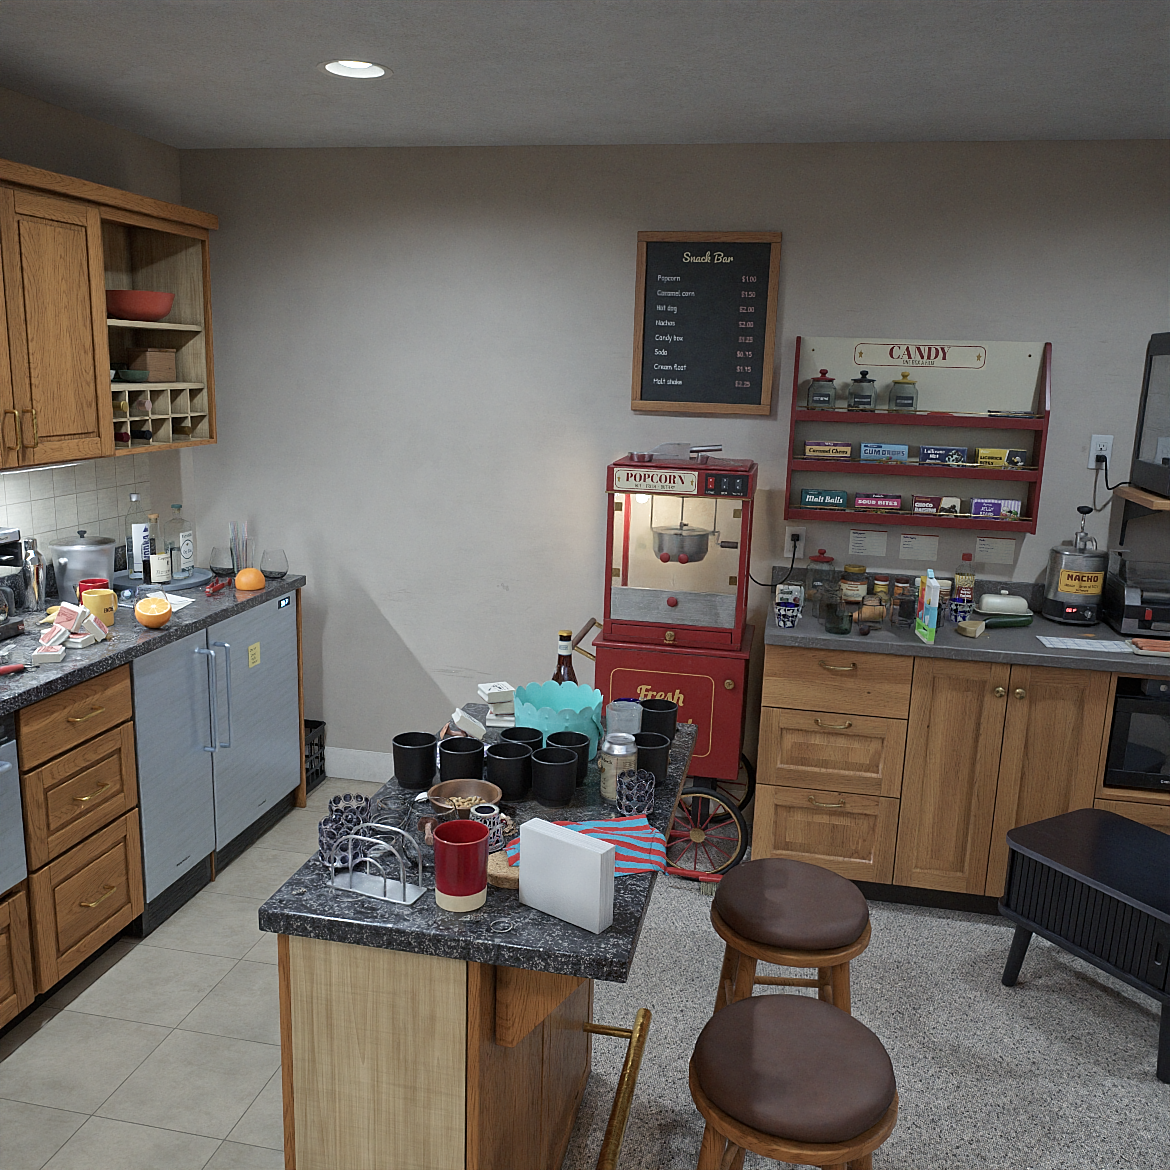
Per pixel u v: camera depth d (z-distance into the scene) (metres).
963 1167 2.323
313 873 1.651
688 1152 2.342
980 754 3.233
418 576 4.133
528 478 3.966
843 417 3.571
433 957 1.521
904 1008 2.898
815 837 3.391
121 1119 2.389
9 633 2.917
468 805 1.865
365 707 4.291
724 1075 1.609
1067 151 3.394
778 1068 1.623
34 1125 2.362
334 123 3.474
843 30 2.367
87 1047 2.631
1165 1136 2.437
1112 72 2.628
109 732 2.847
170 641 3.058
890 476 3.690
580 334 3.822
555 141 3.651
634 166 3.671
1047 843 2.911
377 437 4.056
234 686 3.491
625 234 3.722
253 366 4.102
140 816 3.031
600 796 1.979
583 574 3.995
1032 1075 2.636
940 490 3.665
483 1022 1.550
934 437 3.635
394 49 2.619
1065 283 3.469
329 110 3.292
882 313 3.601
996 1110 2.506
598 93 2.985
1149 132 3.251
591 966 1.450
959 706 3.217
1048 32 2.338
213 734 3.383
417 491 4.065
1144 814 3.167
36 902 2.607
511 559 4.042
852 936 2.063
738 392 3.737
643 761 1.994
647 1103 2.494
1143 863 2.808
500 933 1.495
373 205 3.884
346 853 1.649
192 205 4.025
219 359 4.125
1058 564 3.477
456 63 2.726
